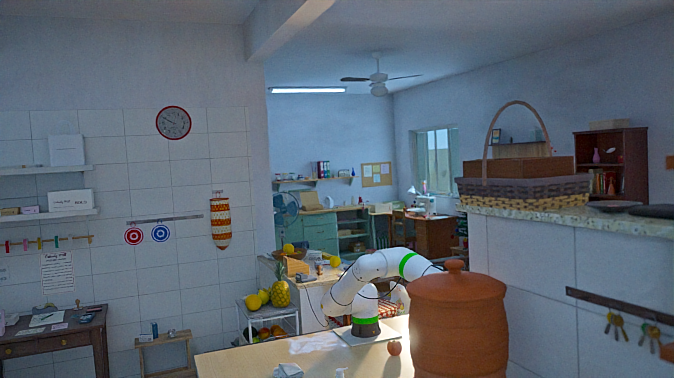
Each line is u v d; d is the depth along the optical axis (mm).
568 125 5650
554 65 5769
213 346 4093
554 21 4599
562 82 5681
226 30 4042
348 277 2283
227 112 4066
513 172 1236
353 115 9113
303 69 6316
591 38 5281
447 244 7654
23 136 3557
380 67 6498
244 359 2399
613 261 1016
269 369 2267
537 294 1221
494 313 1164
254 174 4166
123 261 3824
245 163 4134
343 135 9057
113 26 3743
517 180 1193
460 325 1142
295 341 2597
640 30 4770
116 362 3832
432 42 5187
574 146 5202
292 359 2365
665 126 4617
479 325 1142
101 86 3728
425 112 8394
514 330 1309
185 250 3986
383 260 2227
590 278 1072
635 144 4715
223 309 4111
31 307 3613
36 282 3619
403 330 2666
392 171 9441
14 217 3322
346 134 9077
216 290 4085
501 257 1334
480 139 7111
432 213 7932
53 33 3603
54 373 3681
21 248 3577
